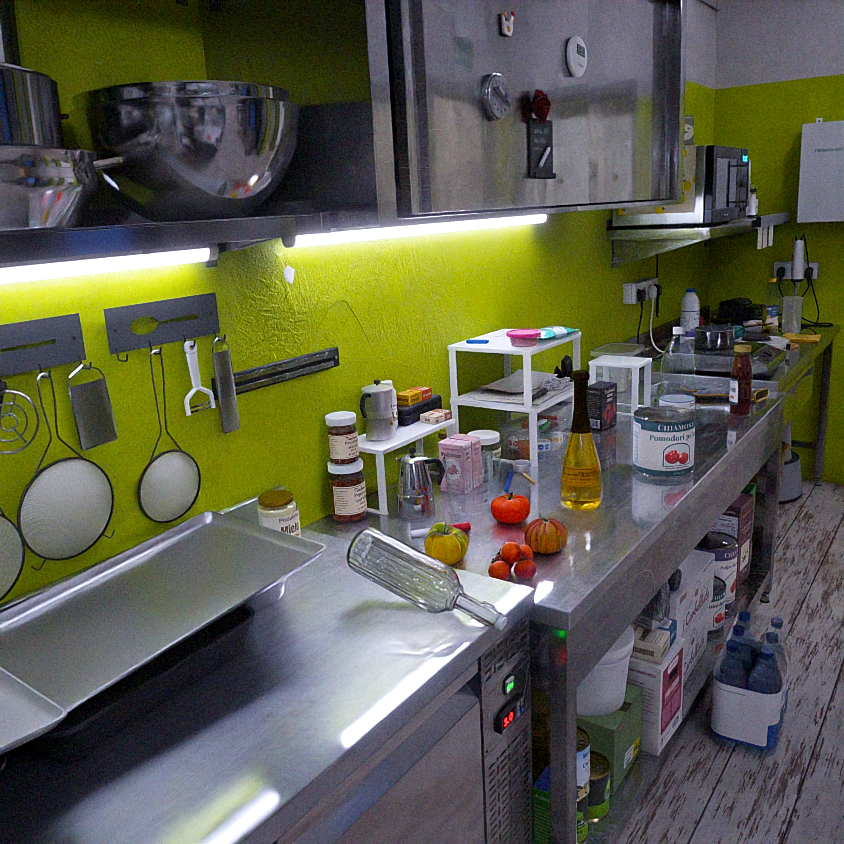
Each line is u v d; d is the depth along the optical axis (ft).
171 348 4.866
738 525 8.940
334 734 3.409
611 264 10.307
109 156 3.685
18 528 4.141
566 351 9.472
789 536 11.560
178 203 3.828
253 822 2.929
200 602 4.002
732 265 13.637
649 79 7.604
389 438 6.246
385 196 4.345
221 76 4.766
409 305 6.816
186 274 4.897
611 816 5.894
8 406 4.075
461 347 7.217
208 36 4.750
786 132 12.643
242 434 5.417
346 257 6.089
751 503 9.176
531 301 8.616
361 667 3.905
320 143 4.439
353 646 4.099
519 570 4.894
